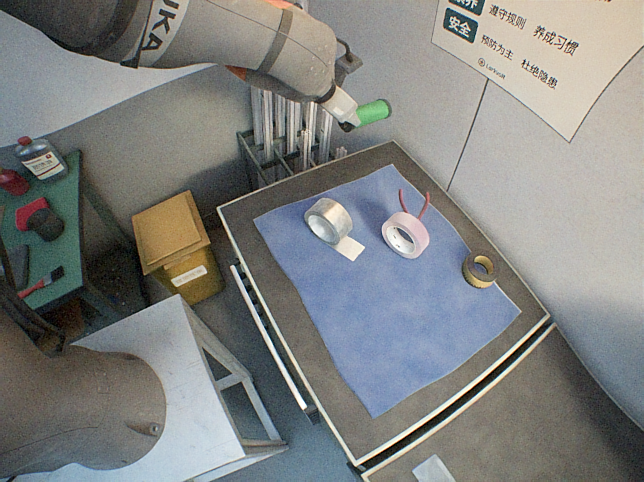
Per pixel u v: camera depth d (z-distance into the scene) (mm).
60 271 739
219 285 1597
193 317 748
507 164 694
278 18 301
